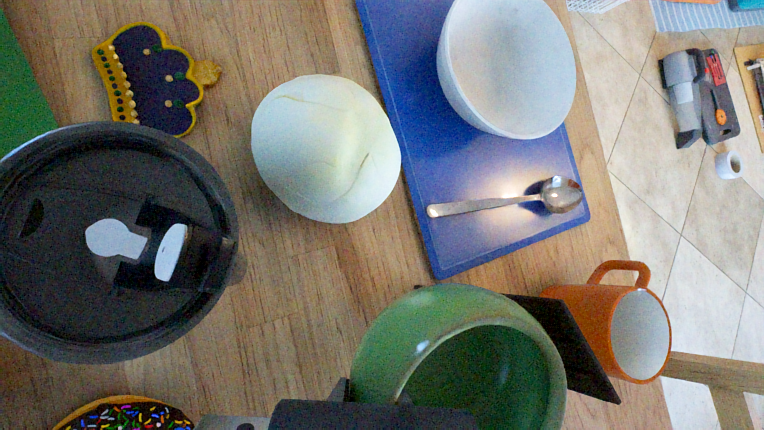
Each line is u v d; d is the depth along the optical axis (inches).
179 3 14.12
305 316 14.52
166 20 13.90
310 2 15.97
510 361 11.35
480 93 17.99
